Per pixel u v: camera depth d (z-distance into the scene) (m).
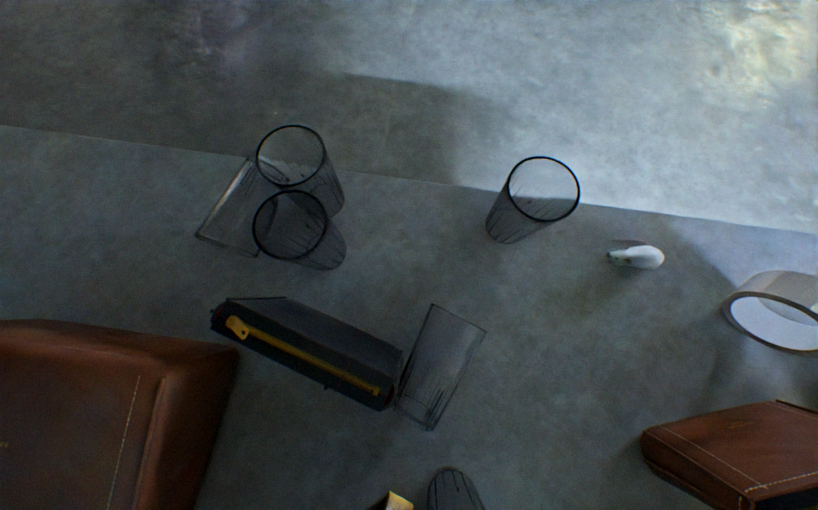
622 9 1.570
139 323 0.385
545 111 1.406
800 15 1.551
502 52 1.501
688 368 0.367
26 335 0.291
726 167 1.322
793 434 0.285
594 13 1.564
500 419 0.353
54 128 1.400
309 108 1.420
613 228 0.415
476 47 1.510
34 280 0.401
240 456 0.345
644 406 0.356
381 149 1.358
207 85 1.460
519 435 0.349
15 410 0.254
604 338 0.377
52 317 0.388
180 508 0.297
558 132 1.376
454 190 0.432
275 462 0.343
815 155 1.335
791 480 0.239
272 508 0.331
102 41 1.538
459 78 1.460
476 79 1.458
